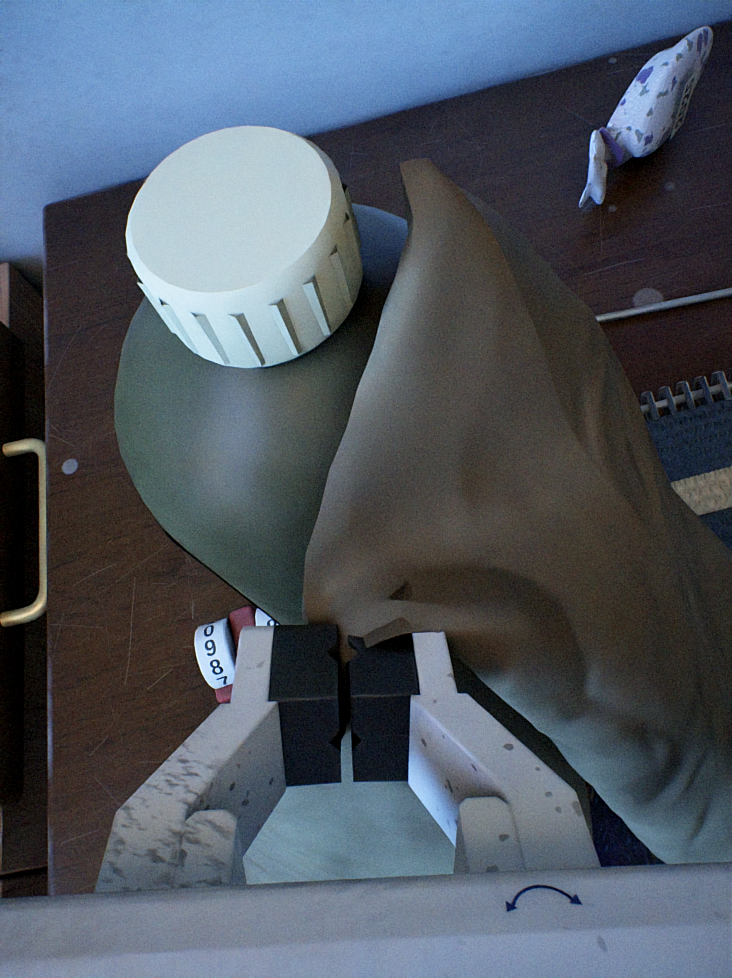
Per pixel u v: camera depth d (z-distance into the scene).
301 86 0.449
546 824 0.083
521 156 0.431
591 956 0.064
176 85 0.435
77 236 0.463
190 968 0.064
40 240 0.523
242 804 0.098
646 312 0.378
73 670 0.360
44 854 0.408
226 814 0.085
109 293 0.442
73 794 0.339
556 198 0.417
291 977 0.063
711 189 0.403
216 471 0.130
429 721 0.099
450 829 0.103
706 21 0.459
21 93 0.424
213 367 0.128
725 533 0.329
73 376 0.424
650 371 0.370
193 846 0.082
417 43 0.437
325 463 0.127
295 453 0.126
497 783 0.088
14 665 0.396
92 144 0.461
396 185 0.438
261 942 0.065
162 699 0.348
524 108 0.444
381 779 0.111
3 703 0.380
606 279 0.393
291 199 0.108
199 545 0.142
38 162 0.466
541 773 0.089
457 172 0.434
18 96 0.425
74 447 0.407
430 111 0.455
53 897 0.071
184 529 0.142
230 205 0.109
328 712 0.103
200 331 0.112
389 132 0.454
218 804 0.092
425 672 0.105
